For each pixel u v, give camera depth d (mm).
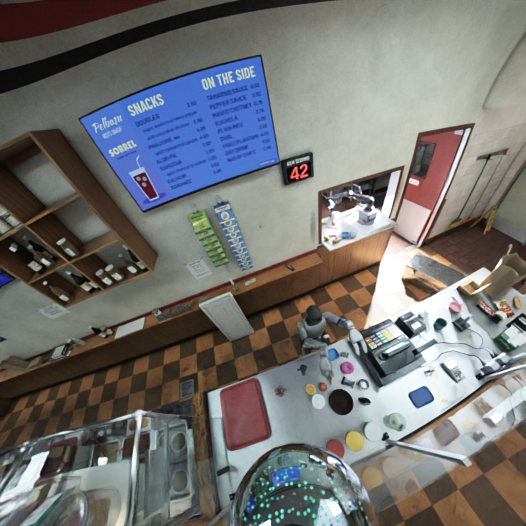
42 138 761
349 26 938
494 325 1277
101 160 1095
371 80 1210
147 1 676
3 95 721
